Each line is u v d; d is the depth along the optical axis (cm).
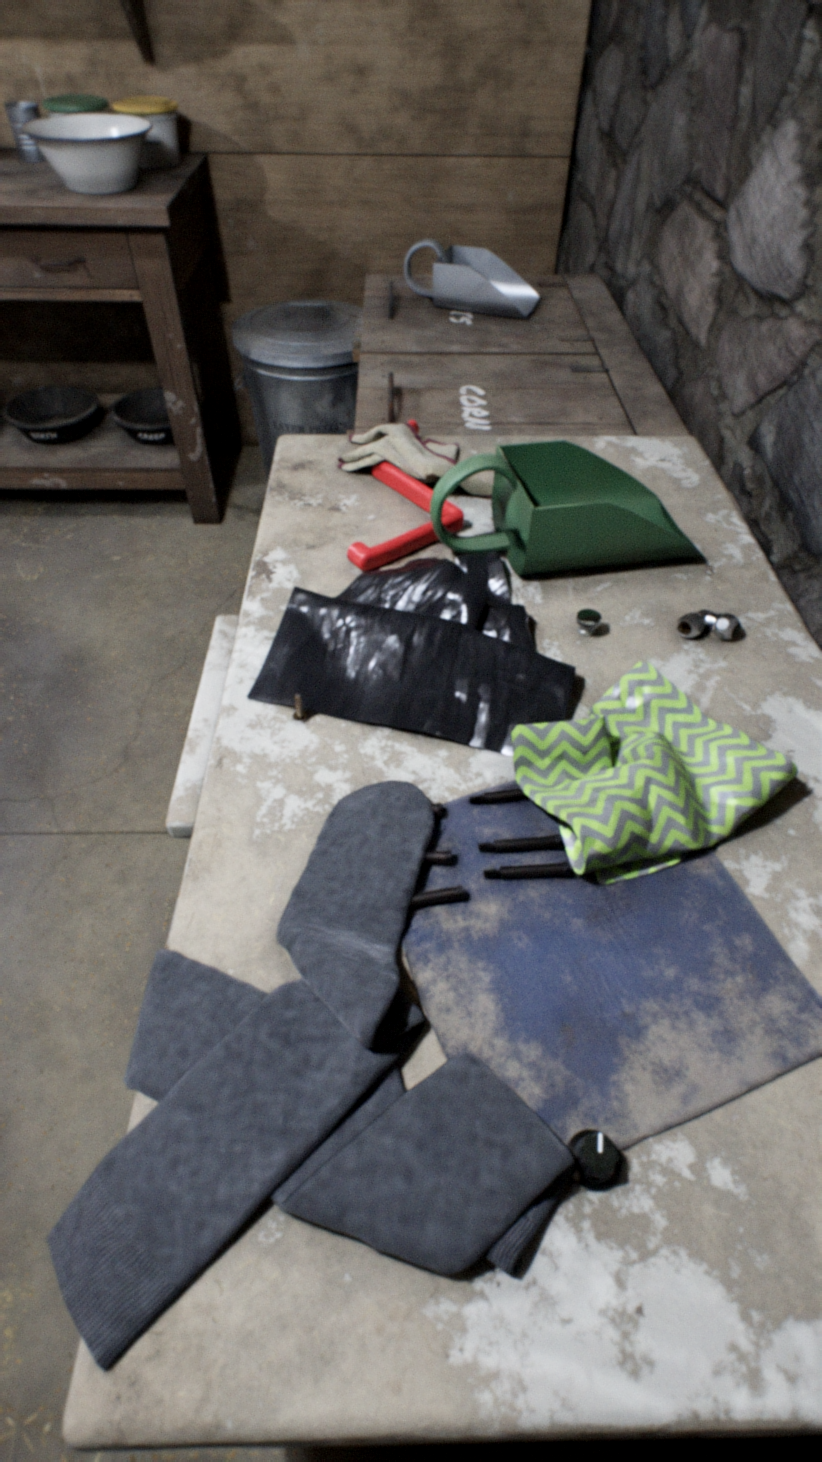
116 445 241.7
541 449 85.6
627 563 85.9
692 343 136.8
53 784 173.6
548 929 54.6
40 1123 125.3
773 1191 43.7
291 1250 41.5
